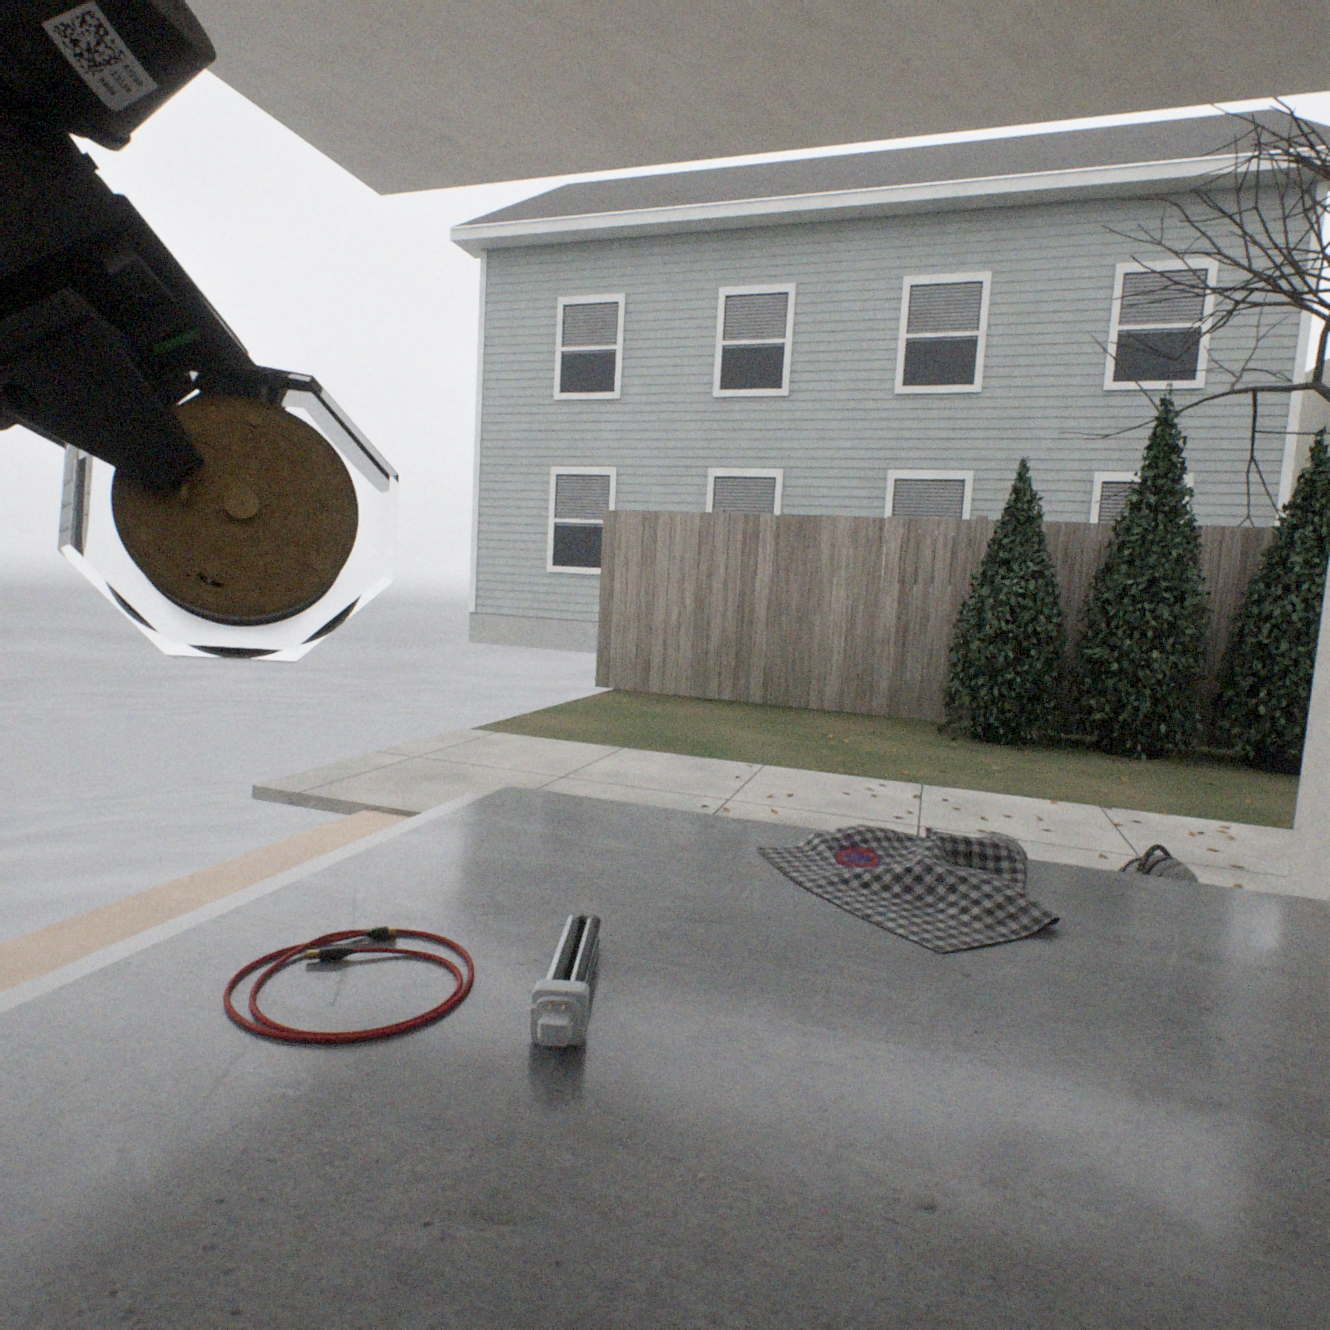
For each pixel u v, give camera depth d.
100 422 0.237
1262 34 2.302
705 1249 0.356
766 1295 0.335
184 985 0.551
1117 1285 0.349
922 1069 0.501
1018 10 2.261
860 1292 0.339
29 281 0.237
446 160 3.262
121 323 0.278
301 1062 0.474
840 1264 0.352
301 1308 0.317
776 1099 0.464
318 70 2.715
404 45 2.560
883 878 0.798
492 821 0.955
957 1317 0.329
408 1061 0.480
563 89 2.744
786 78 2.619
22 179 0.255
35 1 0.243
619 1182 0.393
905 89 2.641
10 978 2.169
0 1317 0.307
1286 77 2.479
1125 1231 0.380
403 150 3.203
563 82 2.706
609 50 2.529
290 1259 0.339
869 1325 0.324
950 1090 0.482
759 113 2.820
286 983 0.562
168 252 0.259
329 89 2.820
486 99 2.827
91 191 0.245
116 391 0.235
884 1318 0.327
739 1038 0.525
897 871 0.797
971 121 2.797
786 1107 0.457
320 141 3.170
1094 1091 0.489
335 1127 0.420
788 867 0.847
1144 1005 0.598
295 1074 0.462
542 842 0.890
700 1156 0.414
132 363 0.238
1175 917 0.774
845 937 0.688
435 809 1.001
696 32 2.425
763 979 0.606
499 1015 0.536
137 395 0.238
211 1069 0.462
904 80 2.596
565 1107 0.447
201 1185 0.377
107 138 0.275
